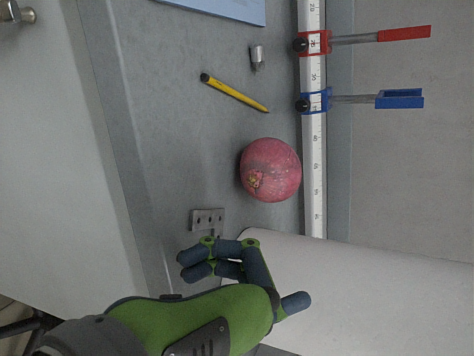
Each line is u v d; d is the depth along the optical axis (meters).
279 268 0.340
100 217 0.318
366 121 0.773
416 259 0.313
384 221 0.844
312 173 0.573
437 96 0.690
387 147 0.773
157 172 0.252
